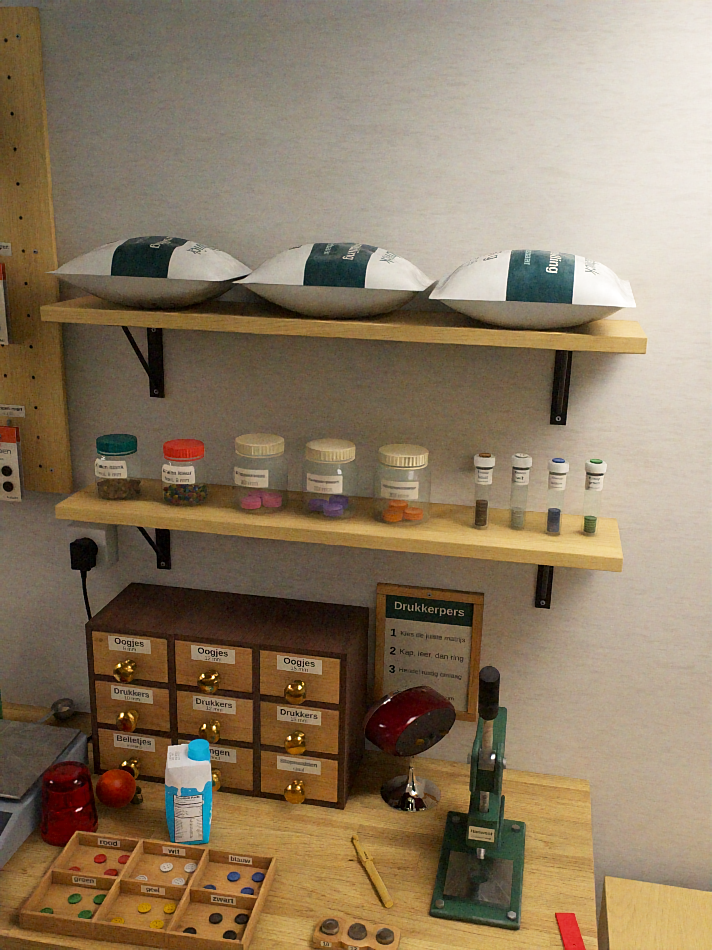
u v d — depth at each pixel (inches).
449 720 59.43
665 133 50.89
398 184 54.31
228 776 59.60
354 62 52.96
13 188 57.63
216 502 58.13
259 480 55.48
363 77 53.09
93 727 60.59
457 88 52.29
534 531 54.53
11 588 67.17
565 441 56.53
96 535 62.72
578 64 50.79
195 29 54.15
